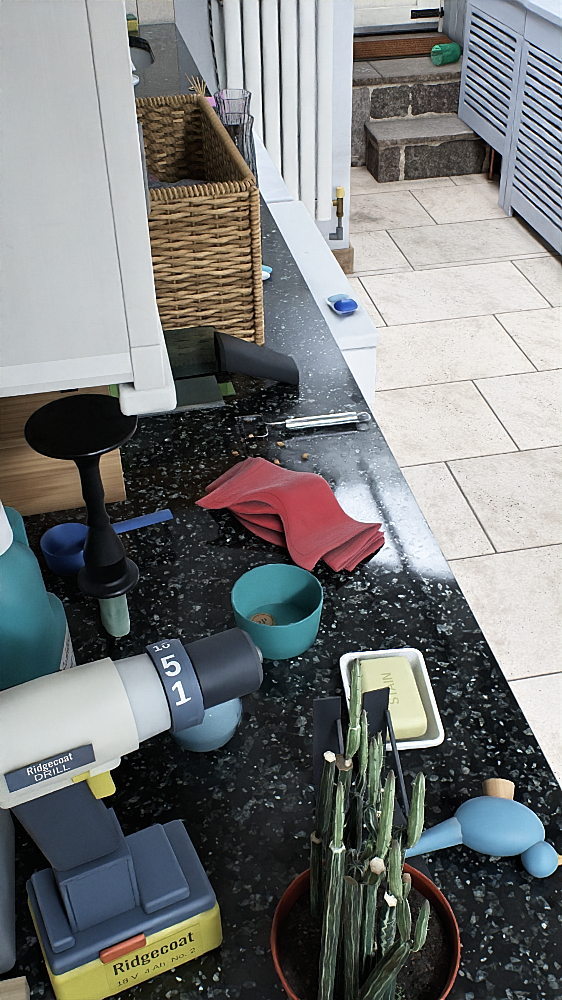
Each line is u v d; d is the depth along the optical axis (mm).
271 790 850
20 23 559
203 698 603
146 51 2973
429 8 4950
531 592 2352
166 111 1590
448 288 3631
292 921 655
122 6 564
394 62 4594
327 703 789
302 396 1351
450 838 785
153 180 1567
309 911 659
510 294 3583
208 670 602
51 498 1150
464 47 4380
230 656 608
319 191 3424
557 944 737
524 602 2325
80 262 649
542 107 3713
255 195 1294
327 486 1123
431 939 644
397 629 999
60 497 1152
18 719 560
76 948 673
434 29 5041
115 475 1151
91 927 684
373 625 1004
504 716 908
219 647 611
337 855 510
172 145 1624
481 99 4273
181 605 1033
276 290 1608
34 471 1123
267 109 3224
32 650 781
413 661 952
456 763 868
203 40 3171
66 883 645
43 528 1138
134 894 685
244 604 1006
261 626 938
